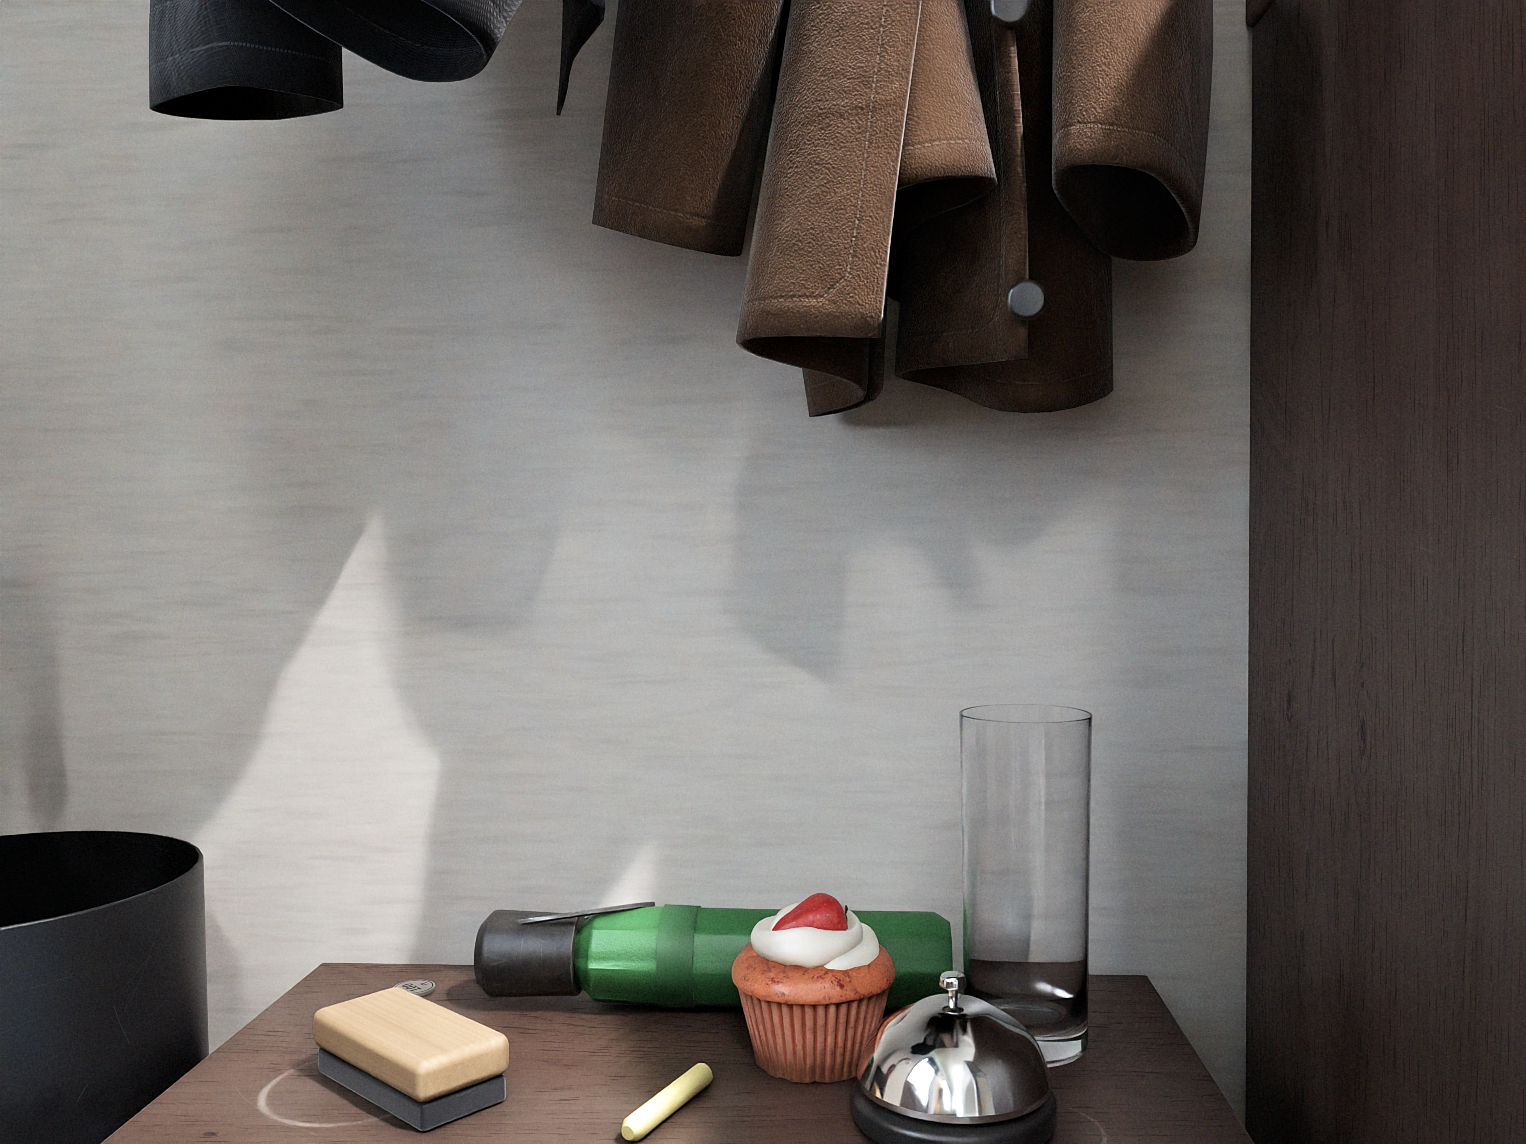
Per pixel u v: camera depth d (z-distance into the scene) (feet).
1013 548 2.418
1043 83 1.994
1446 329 1.572
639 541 2.468
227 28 1.616
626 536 2.470
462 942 2.527
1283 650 2.183
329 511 2.510
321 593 2.518
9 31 2.515
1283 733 2.186
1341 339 1.913
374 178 2.476
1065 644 2.418
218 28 1.619
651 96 2.042
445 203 2.468
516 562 2.487
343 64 2.471
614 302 2.452
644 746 2.484
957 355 2.046
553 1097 1.867
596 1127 1.773
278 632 2.527
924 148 1.821
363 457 2.500
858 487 2.434
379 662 2.515
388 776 2.524
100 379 2.532
